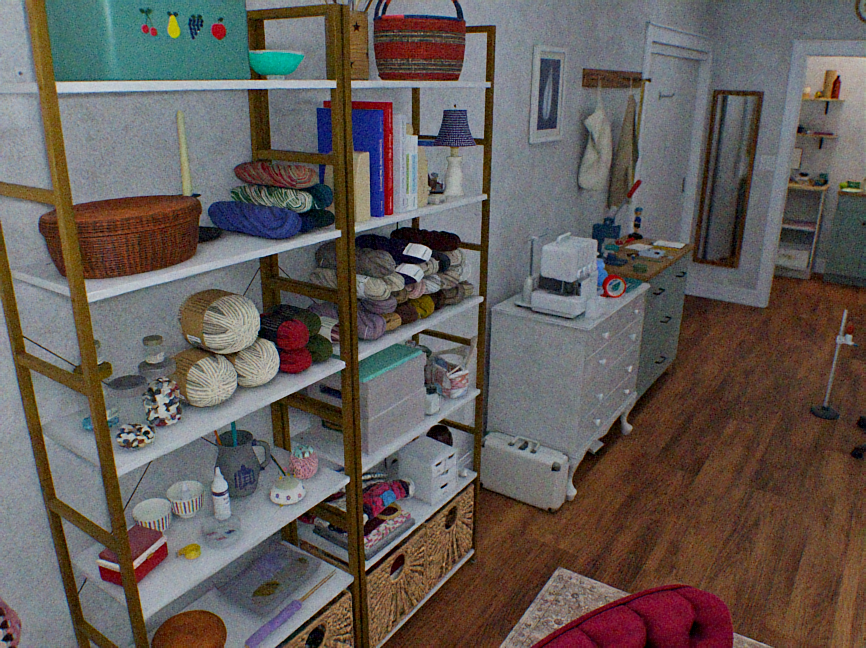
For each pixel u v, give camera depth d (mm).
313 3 1887
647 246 4081
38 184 1373
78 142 1425
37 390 1455
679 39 4610
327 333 1858
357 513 1945
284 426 2029
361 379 1910
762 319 5464
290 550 2092
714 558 2689
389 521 2167
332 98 1555
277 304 1908
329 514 1991
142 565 1462
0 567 1455
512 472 3034
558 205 3504
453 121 2046
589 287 2938
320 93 1980
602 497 3095
